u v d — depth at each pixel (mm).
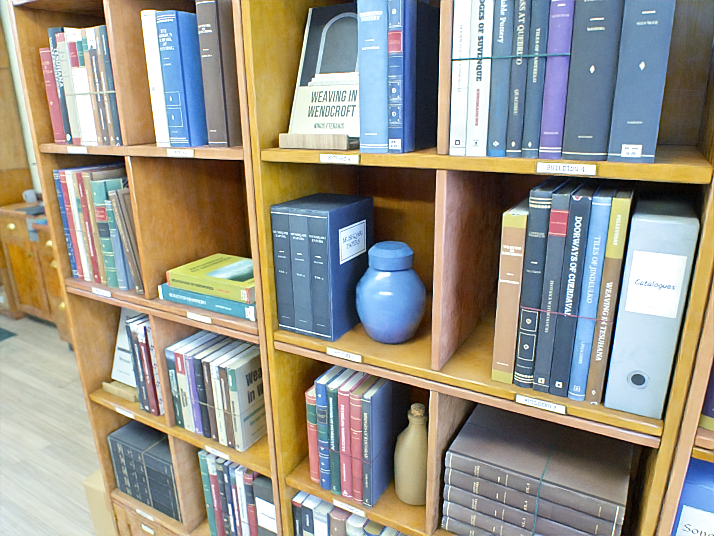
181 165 1194
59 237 1303
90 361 1430
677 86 843
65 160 1288
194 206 1247
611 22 587
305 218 897
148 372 1289
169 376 1245
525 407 770
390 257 884
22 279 3747
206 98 937
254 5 826
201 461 1276
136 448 1440
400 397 1062
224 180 1323
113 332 1483
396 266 889
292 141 881
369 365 901
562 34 617
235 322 1042
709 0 788
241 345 1238
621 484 812
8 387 2974
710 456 655
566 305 714
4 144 3681
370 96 759
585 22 599
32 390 2940
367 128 777
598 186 743
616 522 771
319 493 1061
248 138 891
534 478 833
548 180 781
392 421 1041
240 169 1372
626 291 669
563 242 693
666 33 564
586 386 744
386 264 889
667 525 707
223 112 936
